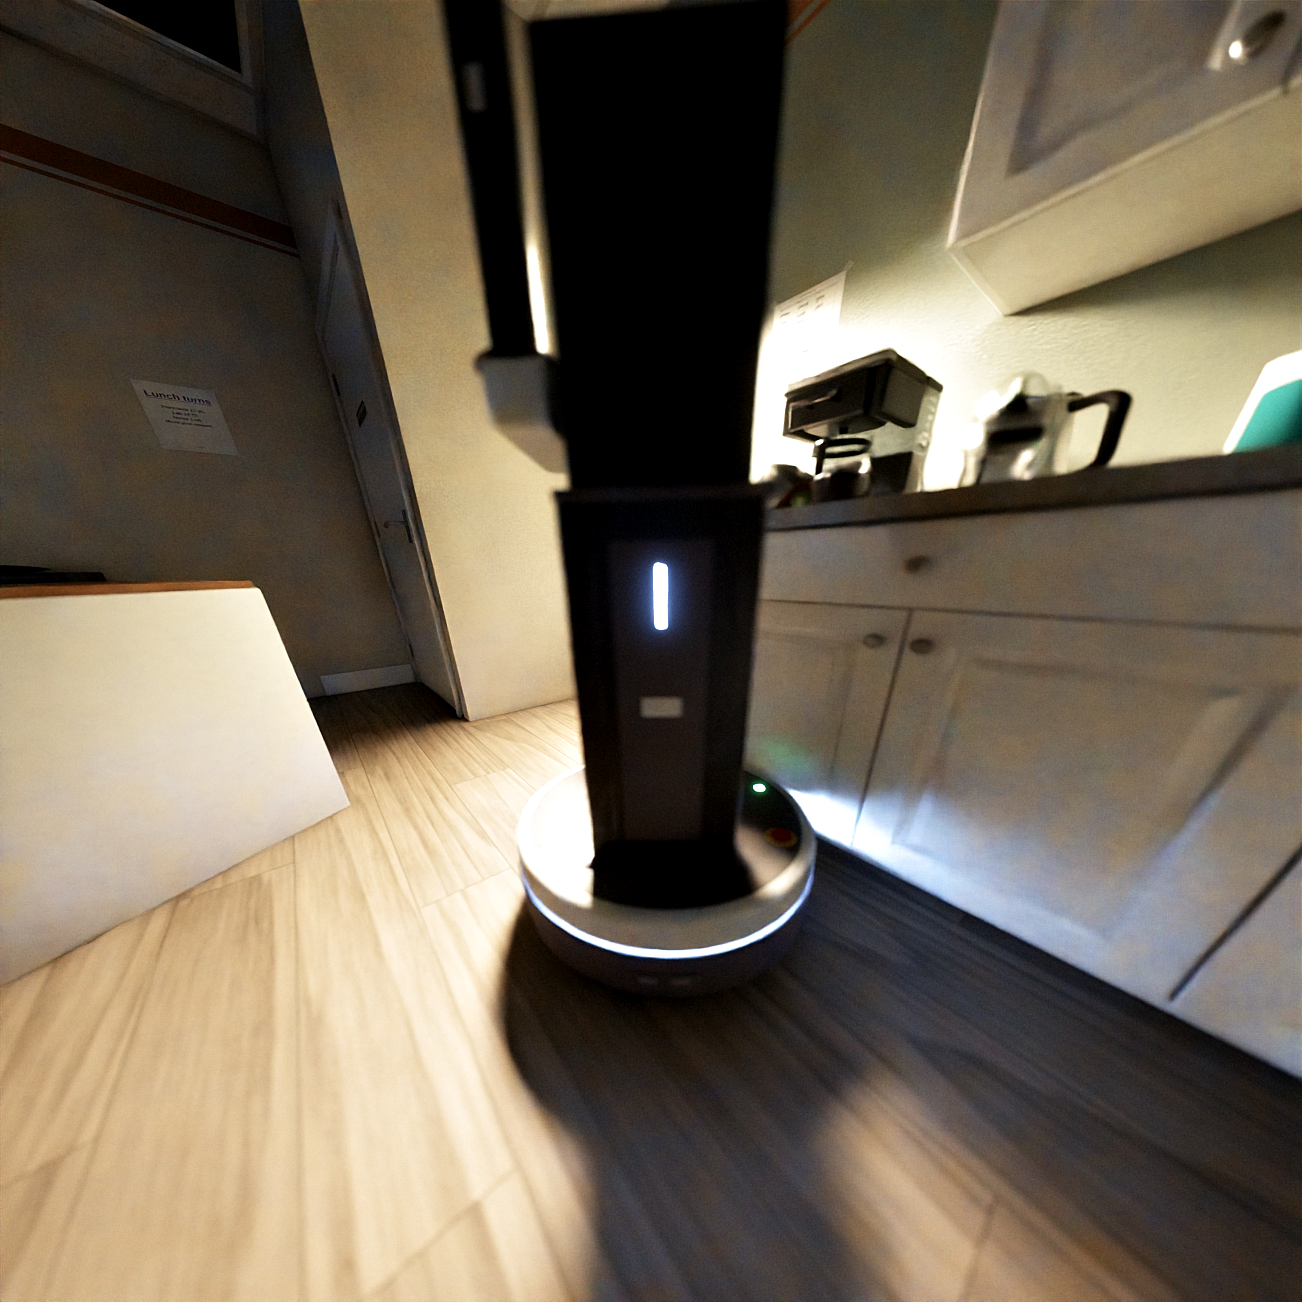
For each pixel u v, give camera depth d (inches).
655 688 19.31
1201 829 17.34
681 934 20.67
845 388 29.26
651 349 14.39
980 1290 14.22
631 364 14.60
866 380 28.22
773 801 30.55
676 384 14.79
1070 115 21.12
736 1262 14.89
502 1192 16.67
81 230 52.02
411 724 67.29
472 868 34.71
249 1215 16.20
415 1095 19.80
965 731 22.94
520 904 30.90
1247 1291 14.10
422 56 41.93
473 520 58.63
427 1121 18.86
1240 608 15.04
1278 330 24.94
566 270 13.61
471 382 53.26
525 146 48.98
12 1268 15.07
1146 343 28.55
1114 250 26.19
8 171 48.15
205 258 58.25
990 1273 14.56
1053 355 31.83
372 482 70.20
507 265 15.11
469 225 48.24
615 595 17.52
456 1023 22.90
